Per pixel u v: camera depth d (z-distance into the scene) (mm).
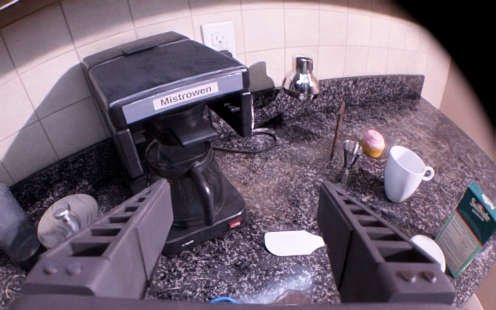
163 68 314
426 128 661
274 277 487
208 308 57
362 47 570
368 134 578
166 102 300
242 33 485
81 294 75
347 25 502
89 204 436
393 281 63
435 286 58
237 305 57
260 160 633
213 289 492
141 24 412
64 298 63
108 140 582
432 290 57
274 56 552
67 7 331
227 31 469
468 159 578
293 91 523
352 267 88
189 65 310
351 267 89
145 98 289
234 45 501
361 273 80
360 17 481
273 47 531
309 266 488
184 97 303
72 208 438
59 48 391
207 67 301
